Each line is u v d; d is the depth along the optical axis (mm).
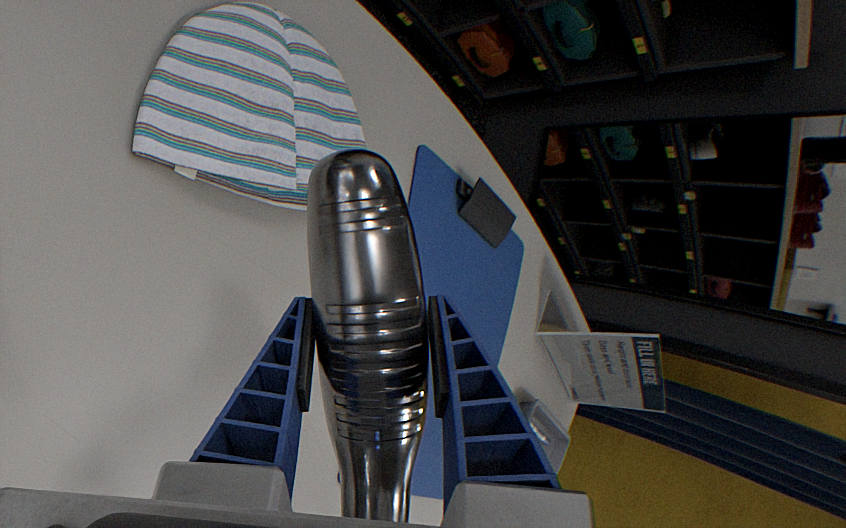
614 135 612
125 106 217
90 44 194
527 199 907
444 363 84
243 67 202
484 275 356
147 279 267
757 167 315
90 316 266
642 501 1193
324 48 226
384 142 271
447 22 727
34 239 237
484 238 337
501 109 930
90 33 191
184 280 275
